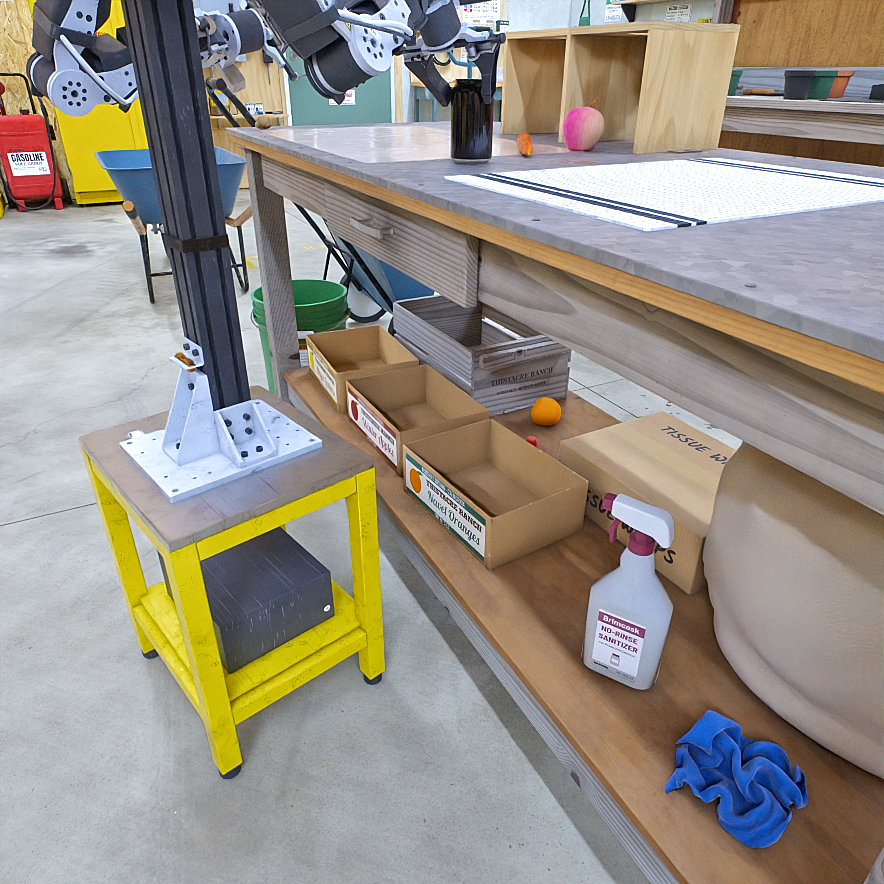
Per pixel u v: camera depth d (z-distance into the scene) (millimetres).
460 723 1159
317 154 1164
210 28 977
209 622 919
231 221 3196
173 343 2760
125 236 4520
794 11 2937
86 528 1646
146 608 1189
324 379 1770
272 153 1364
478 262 839
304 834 990
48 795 1041
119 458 1010
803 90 2464
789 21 2966
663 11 6043
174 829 995
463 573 1158
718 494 905
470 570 1165
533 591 1119
